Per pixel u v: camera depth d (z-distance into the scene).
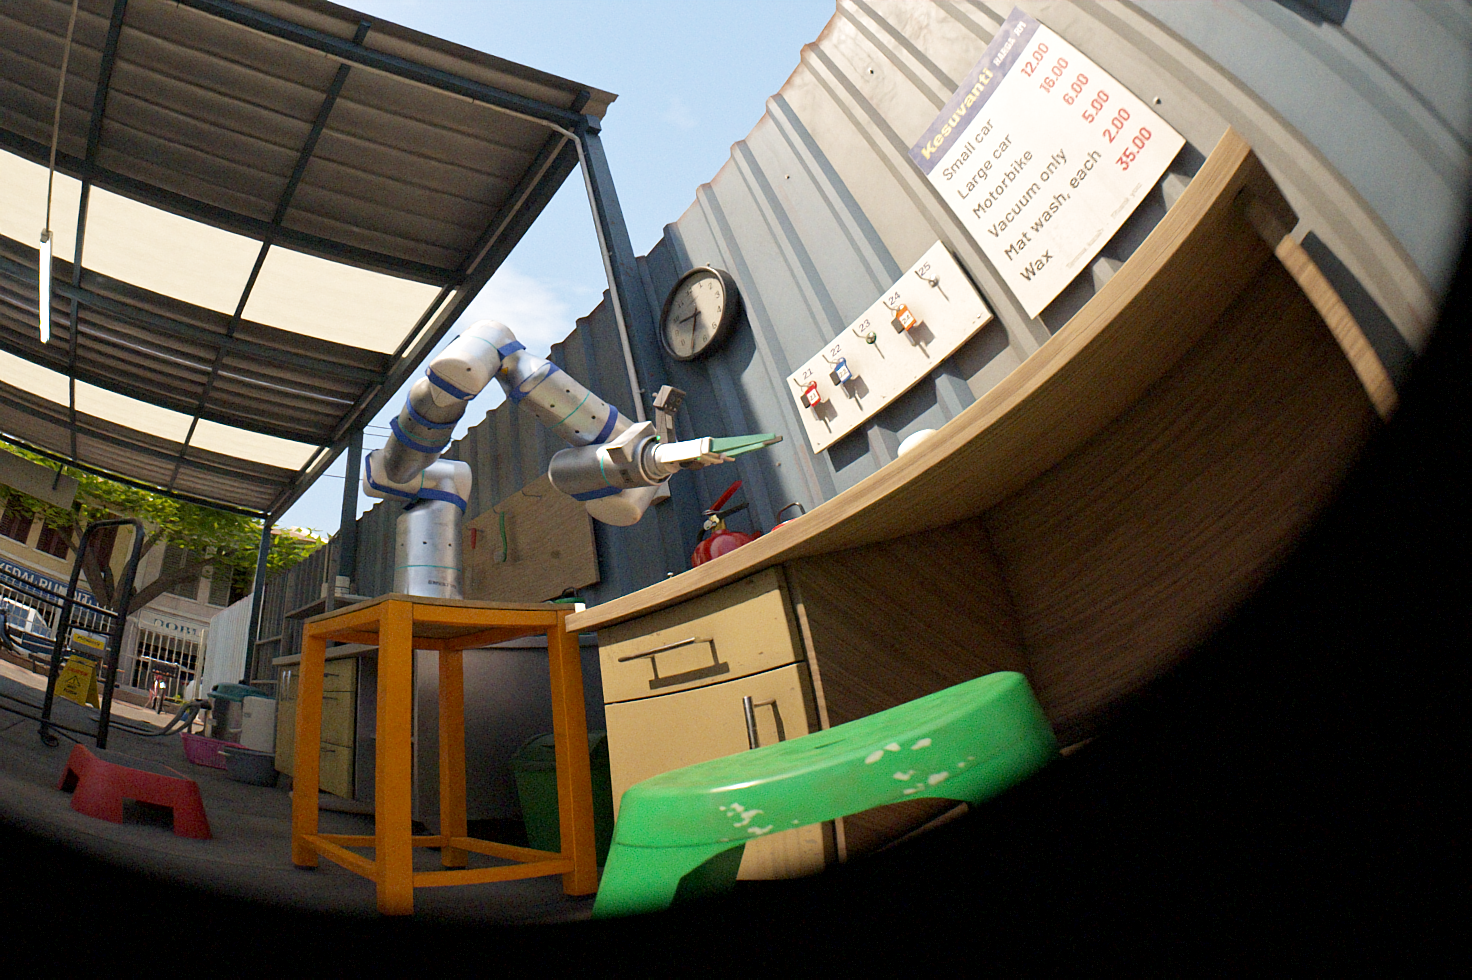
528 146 3.175
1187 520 0.266
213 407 4.211
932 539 0.596
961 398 0.902
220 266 3.478
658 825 0.097
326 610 2.007
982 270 1.024
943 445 0.461
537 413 1.076
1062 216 0.897
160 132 3.060
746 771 0.144
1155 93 0.812
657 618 0.634
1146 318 0.383
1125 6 0.920
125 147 3.094
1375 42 0.326
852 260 1.399
